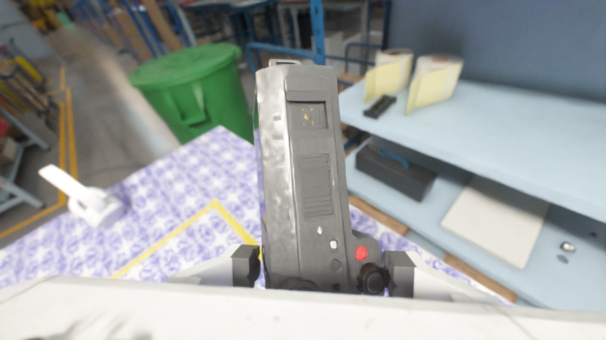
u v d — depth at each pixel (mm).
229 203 585
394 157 818
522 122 541
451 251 686
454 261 928
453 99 661
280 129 94
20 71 4424
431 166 922
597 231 643
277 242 92
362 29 1817
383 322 51
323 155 93
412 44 796
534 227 661
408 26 773
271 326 50
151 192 669
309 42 3923
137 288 64
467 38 673
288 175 92
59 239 591
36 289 64
